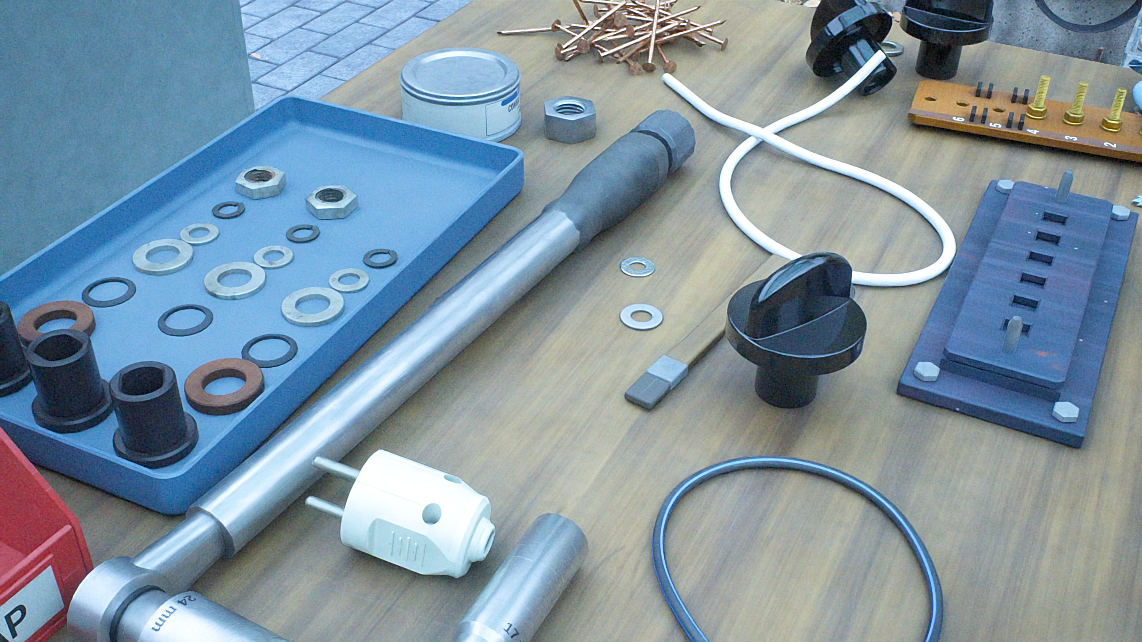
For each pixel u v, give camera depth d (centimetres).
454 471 50.2
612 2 86.9
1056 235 62.5
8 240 105.0
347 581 45.3
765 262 62.5
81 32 105.8
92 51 107.5
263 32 301.3
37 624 41.8
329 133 73.3
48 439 48.2
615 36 83.7
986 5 78.7
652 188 67.3
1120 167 72.5
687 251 64.2
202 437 51.0
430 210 66.4
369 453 51.0
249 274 60.9
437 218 65.7
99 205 113.5
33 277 58.6
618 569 46.0
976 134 75.7
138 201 63.9
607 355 56.7
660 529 47.0
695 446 51.7
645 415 53.3
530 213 67.1
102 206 113.8
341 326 54.3
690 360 55.8
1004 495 49.6
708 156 72.8
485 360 56.3
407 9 314.8
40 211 107.3
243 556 46.2
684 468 50.6
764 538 47.4
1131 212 66.6
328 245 63.3
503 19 89.5
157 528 47.3
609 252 64.0
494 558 46.3
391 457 45.7
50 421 50.8
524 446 51.5
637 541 47.2
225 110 125.7
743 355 51.5
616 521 48.0
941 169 71.9
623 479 50.0
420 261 59.6
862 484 49.3
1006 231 62.6
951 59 81.3
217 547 44.6
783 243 65.0
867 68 77.2
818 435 52.4
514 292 57.7
